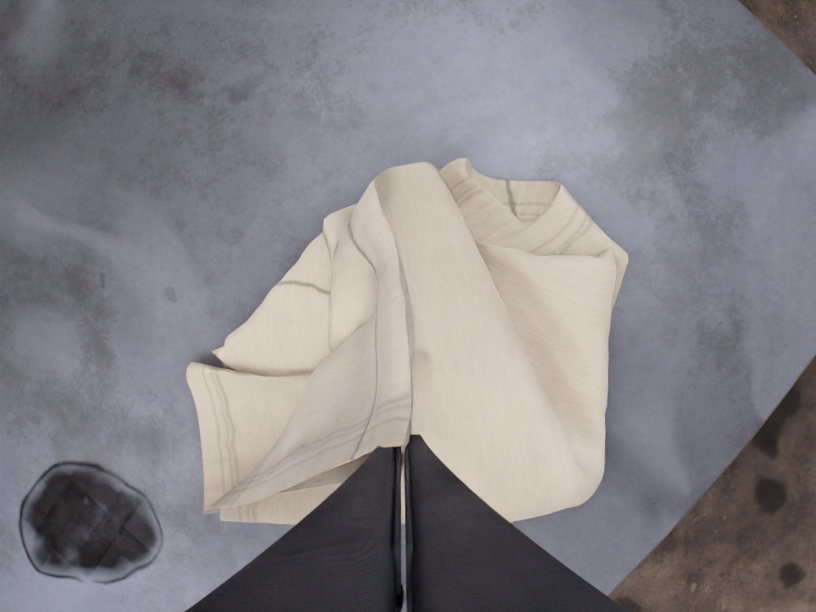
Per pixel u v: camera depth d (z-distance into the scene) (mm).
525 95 274
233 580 84
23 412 306
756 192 269
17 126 292
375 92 278
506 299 269
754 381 277
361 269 223
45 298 299
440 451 272
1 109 292
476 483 270
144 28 283
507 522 106
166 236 291
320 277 267
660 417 282
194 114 285
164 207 290
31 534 313
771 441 1122
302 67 279
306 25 278
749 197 270
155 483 303
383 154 280
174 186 289
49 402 304
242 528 301
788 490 1128
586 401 272
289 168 284
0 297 301
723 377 278
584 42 269
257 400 286
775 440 1121
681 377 279
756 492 1133
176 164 288
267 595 80
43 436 306
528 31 271
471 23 272
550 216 266
